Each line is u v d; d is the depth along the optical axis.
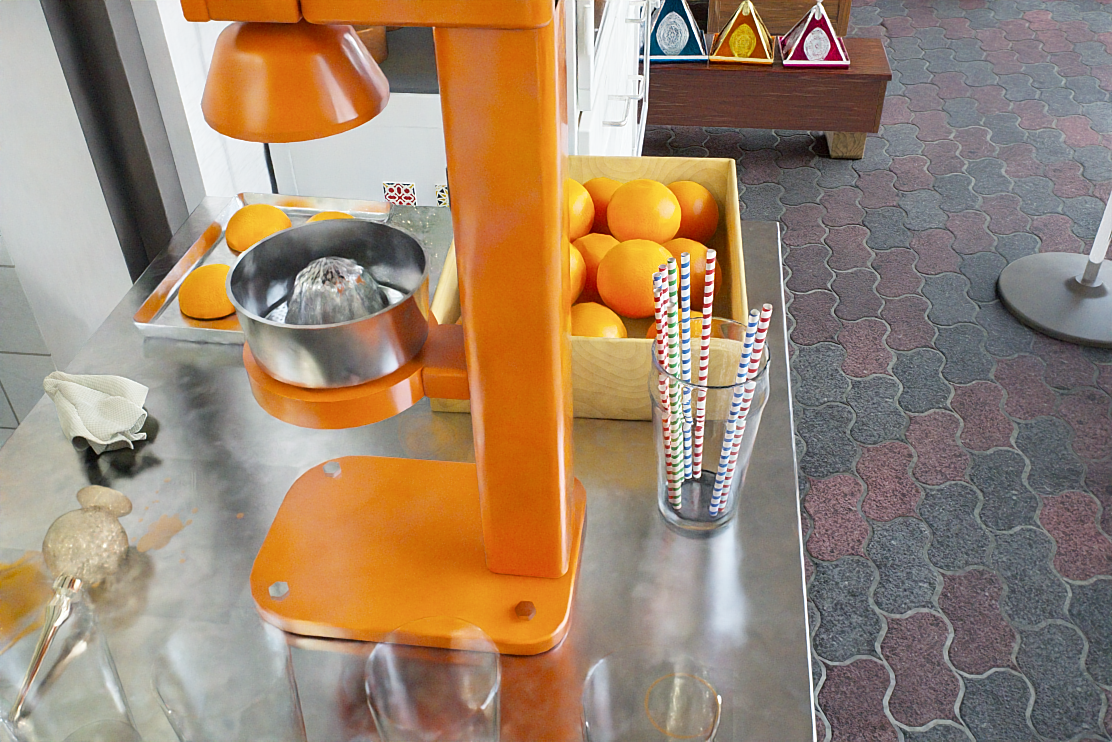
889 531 1.993
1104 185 3.046
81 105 1.187
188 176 1.275
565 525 0.708
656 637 0.715
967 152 3.230
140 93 1.176
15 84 1.226
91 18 1.158
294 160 1.453
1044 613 1.834
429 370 0.637
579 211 1.000
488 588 0.731
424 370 0.638
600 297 0.977
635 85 2.370
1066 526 1.995
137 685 0.693
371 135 1.414
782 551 0.774
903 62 3.801
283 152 1.444
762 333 0.677
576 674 0.693
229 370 0.961
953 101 3.526
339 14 0.493
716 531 0.791
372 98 0.543
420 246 0.649
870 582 1.896
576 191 1.005
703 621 0.725
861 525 2.007
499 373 0.625
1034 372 2.366
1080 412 2.255
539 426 0.647
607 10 1.562
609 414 0.892
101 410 0.872
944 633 1.803
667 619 0.727
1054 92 3.568
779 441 0.870
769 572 0.758
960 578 1.900
